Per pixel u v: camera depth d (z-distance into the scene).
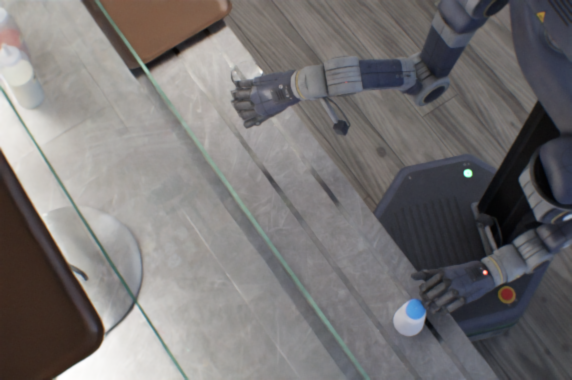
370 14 3.029
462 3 1.666
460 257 2.458
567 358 2.607
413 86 1.835
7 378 1.155
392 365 1.796
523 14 1.505
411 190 2.528
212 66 2.038
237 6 3.033
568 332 2.636
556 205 1.450
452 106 2.906
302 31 3.000
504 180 2.218
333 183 1.938
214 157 1.956
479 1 1.627
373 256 1.879
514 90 2.932
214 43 2.059
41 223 1.220
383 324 1.826
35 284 1.203
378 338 1.816
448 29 1.735
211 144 1.967
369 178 2.809
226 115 1.992
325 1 3.045
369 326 1.824
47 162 1.278
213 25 2.078
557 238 1.695
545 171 1.452
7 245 1.222
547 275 2.701
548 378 2.585
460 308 2.405
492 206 2.354
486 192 2.382
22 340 1.174
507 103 2.914
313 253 1.880
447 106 2.906
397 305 1.841
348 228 1.901
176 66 2.037
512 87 2.936
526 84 2.941
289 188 1.932
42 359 1.166
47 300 1.195
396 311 1.837
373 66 1.716
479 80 2.943
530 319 2.650
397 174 2.556
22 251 1.220
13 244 1.223
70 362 1.158
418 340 1.815
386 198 2.521
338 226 1.902
